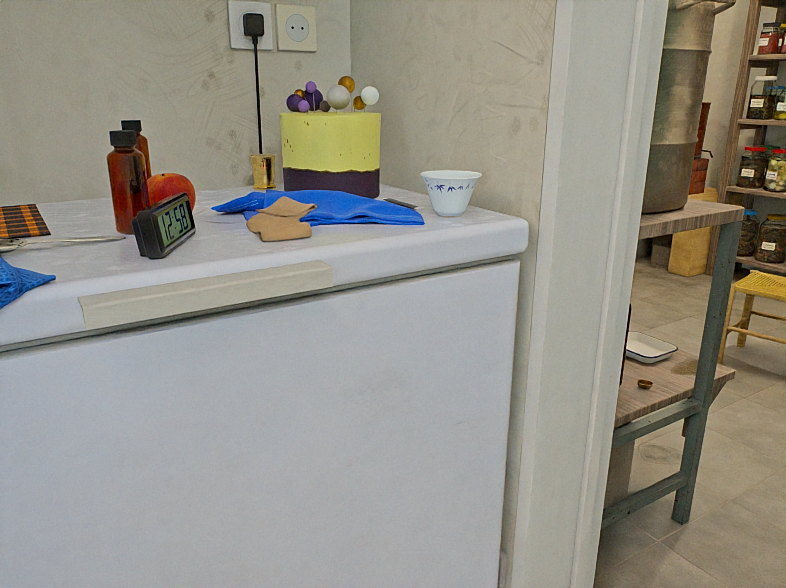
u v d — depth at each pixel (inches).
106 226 33.51
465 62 40.50
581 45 33.79
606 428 44.80
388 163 50.25
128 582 28.52
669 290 133.48
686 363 63.34
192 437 28.31
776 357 100.62
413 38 44.75
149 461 27.51
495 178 39.90
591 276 39.41
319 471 32.70
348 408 32.62
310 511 33.09
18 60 40.40
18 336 23.30
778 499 65.96
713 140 151.24
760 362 98.76
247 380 29.03
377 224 34.25
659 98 46.23
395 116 48.31
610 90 35.90
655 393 57.17
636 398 56.24
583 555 46.80
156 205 27.59
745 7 140.15
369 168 40.86
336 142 39.07
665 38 44.93
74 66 42.14
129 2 42.86
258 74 47.73
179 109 46.41
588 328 40.64
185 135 47.13
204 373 27.79
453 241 33.21
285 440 31.05
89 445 25.91
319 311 30.12
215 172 49.06
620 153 37.66
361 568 36.23
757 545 59.33
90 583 27.55
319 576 34.65
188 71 46.05
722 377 60.86
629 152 37.49
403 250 31.62
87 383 25.20
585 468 44.38
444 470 37.78
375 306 31.81
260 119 48.71
